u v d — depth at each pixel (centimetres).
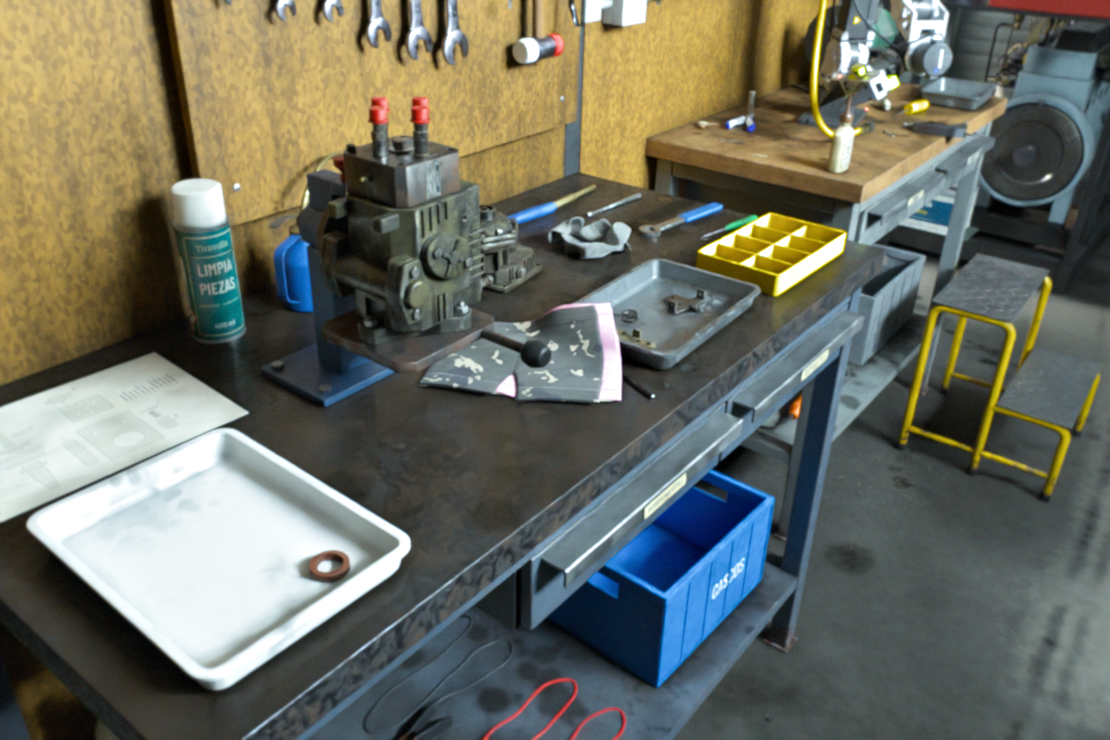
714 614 168.4
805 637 196.2
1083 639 197.4
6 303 107.0
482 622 170.5
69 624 76.0
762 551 177.8
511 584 99.4
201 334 119.2
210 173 118.3
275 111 123.1
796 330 131.9
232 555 83.4
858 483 245.4
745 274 137.9
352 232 95.3
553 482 94.6
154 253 119.8
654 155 205.5
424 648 164.7
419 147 91.1
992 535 227.5
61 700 129.7
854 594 208.1
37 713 127.2
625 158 201.3
